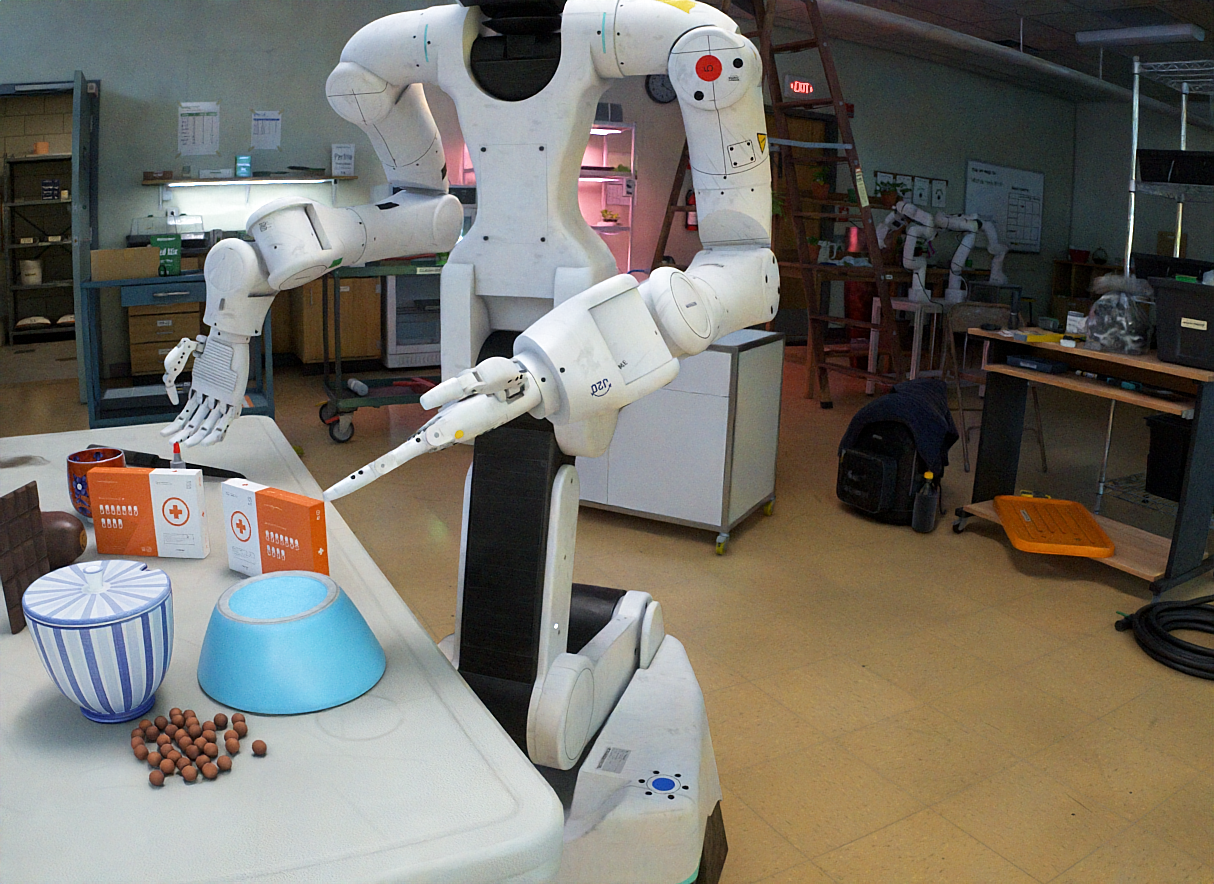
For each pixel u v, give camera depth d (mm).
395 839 478
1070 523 2927
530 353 712
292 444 4212
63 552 782
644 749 1207
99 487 841
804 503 3575
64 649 513
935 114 8930
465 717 616
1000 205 9673
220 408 1113
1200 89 7953
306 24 5911
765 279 1035
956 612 2556
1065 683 2108
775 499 3618
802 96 8018
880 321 6225
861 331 6765
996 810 1612
